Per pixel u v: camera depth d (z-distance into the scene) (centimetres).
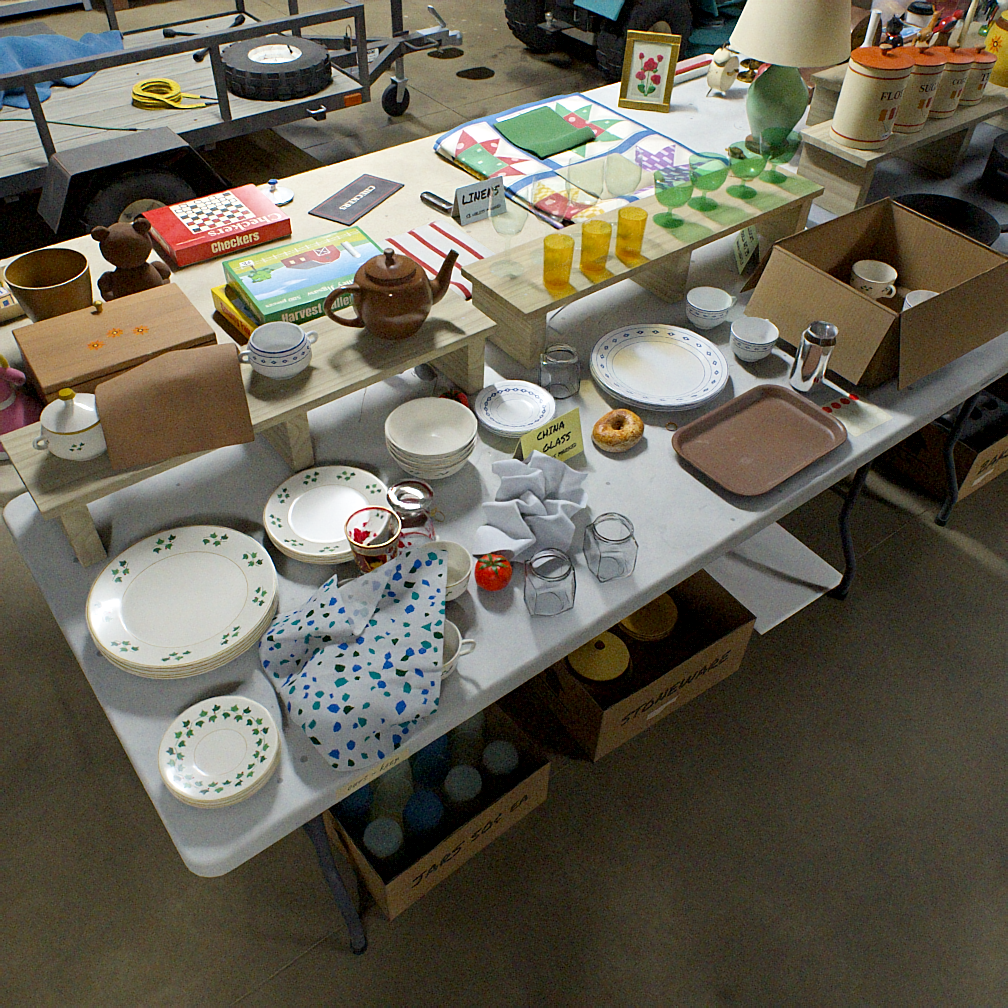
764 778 197.8
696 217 192.4
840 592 232.4
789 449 161.3
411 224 216.0
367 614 125.5
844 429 162.6
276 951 170.3
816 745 203.8
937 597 235.1
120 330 161.8
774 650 222.0
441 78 477.3
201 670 122.7
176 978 166.6
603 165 231.2
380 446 159.8
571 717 200.0
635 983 167.9
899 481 265.8
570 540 140.7
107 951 169.6
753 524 149.3
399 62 424.7
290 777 115.0
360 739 115.0
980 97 233.2
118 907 175.3
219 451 157.9
